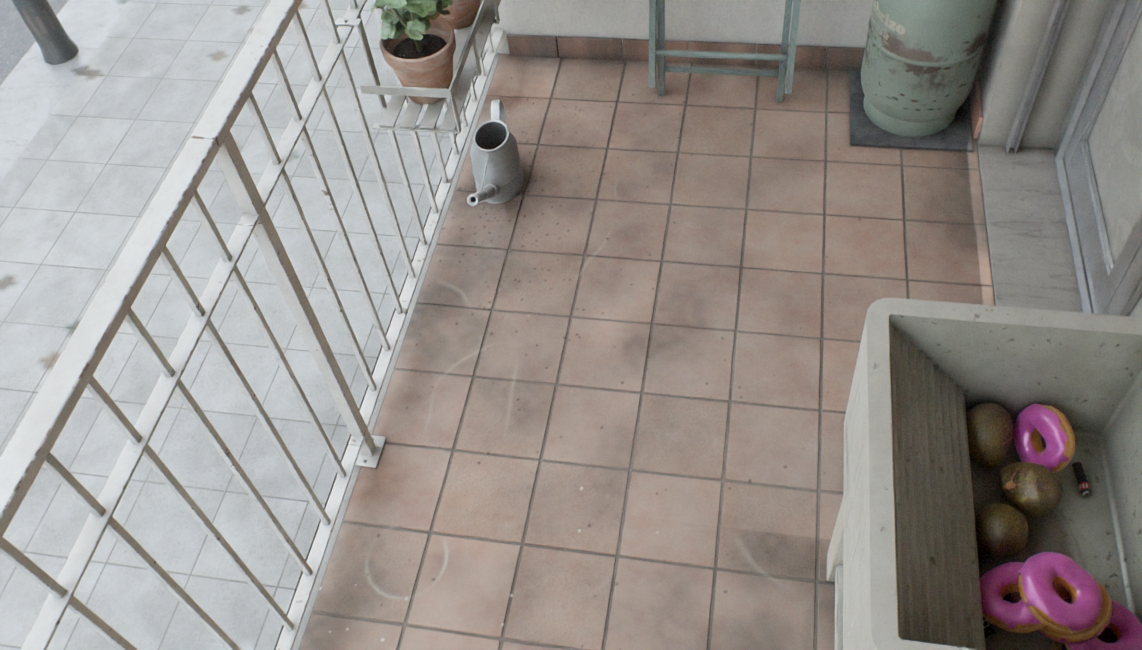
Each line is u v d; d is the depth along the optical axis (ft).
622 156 9.336
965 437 4.721
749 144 9.302
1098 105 8.100
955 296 8.011
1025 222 8.424
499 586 6.788
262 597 5.978
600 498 7.143
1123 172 7.506
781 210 8.748
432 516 7.159
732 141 9.346
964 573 4.245
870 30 8.709
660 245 8.606
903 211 8.637
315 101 6.032
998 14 8.660
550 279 8.465
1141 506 4.466
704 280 8.323
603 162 9.313
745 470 7.190
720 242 8.571
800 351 7.798
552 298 8.333
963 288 8.055
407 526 7.125
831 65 9.837
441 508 7.193
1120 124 7.650
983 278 8.102
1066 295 7.916
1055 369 4.669
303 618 6.797
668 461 7.285
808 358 7.751
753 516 6.961
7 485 3.747
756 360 7.778
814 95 9.657
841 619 6.165
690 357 7.845
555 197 9.082
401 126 6.833
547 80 10.121
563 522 7.049
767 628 6.464
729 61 10.005
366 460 7.469
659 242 8.629
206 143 4.891
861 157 9.077
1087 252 8.015
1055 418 4.717
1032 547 4.665
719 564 6.761
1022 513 4.774
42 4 10.527
